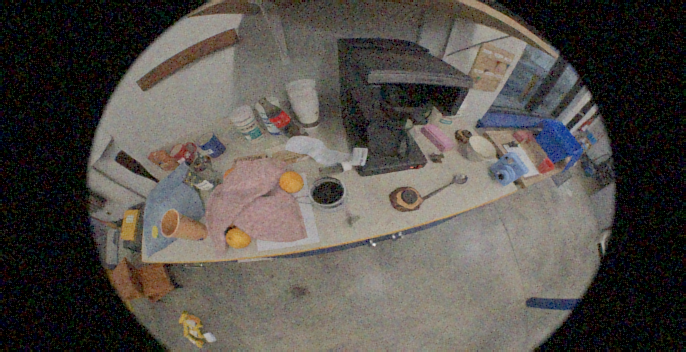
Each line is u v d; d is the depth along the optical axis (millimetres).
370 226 436
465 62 487
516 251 1144
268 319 937
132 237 618
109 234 874
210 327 806
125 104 223
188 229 332
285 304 1015
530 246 1147
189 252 380
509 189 484
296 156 506
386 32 363
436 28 336
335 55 435
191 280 1021
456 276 1100
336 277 1135
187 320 736
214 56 296
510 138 902
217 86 407
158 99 316
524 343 561
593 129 1405
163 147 502
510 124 909
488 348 671
